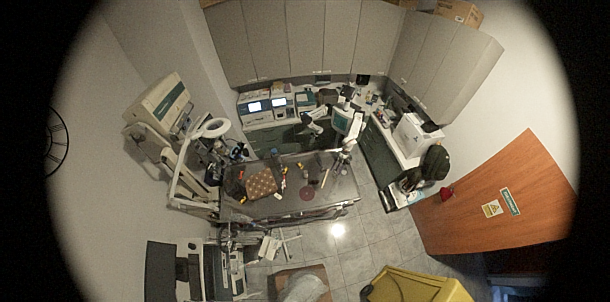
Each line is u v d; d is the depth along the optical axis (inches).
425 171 53.88
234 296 35.93
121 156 21.67
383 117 80.08
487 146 31.24
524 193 15.48
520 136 16.35
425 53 39.65
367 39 51.01
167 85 21.84
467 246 36.21
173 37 23.22
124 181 21.99
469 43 20.80
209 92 44.61
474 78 25.91
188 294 25.32
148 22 15.32
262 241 37.60
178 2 15.92
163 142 23.68
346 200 48.43
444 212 51.93
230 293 35.87
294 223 68.45
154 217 31.37
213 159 53.01
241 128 73.66
